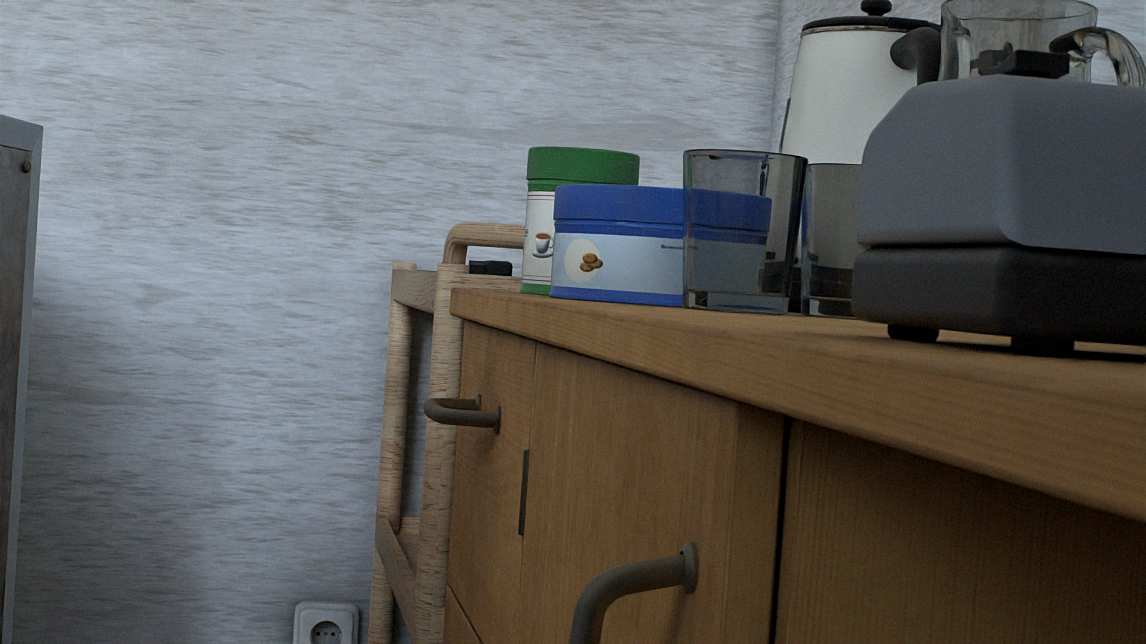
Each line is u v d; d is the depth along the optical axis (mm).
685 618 656
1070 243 504
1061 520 616
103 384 2243
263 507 2280
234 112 2261
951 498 609
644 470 741
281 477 2283
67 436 2237
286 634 2290
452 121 2307
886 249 605
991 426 366
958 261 534
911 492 606
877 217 607
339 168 2285
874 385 437
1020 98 515
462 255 1661
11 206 1203
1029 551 614
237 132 2262
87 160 2232
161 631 2263
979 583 611
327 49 2278
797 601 601
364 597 2305
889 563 606
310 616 2273
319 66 2277
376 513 2257
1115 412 313
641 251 1136
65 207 2229
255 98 2264
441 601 1672
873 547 605
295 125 2274
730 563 607
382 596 2248
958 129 540
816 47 1330
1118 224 509
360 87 2286
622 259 1140
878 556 605
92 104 2231
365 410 2299
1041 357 503
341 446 2295
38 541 2235
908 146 582
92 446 2243
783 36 2345
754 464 607
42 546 2236
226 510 2273
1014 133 511
